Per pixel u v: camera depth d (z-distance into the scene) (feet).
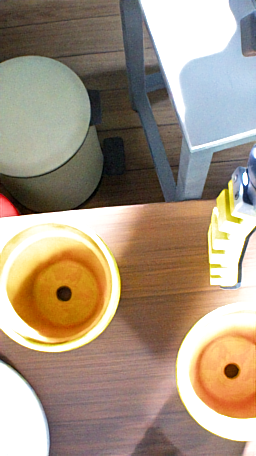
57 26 5.387
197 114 2.650
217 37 2.721
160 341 1.837
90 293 1.844
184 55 2.709
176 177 5.059
